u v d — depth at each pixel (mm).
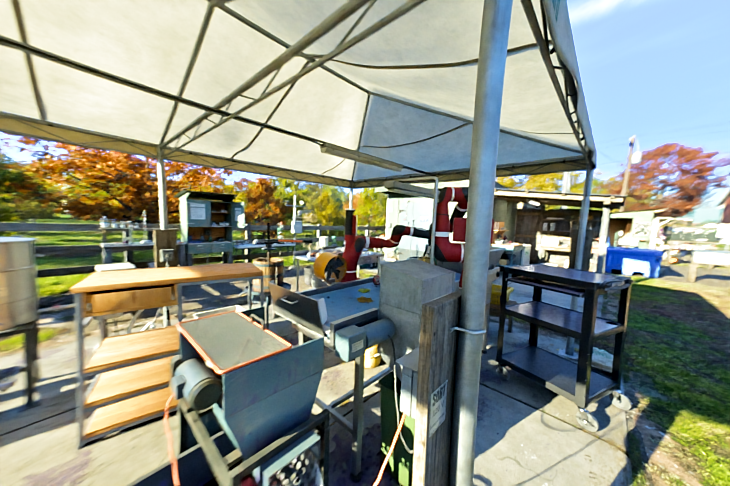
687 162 31194
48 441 1740
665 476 1645
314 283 3962
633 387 2488
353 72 2299
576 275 2116
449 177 3887
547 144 2794
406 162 3897
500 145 3051
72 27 1783
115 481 1479
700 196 35303
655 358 3018
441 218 1779
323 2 1367
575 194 5751
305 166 4242
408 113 3021
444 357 659
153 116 2621
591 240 2843
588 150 2471
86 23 1778
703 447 1862
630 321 4153
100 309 1639
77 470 1547
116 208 8639
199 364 1272
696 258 7570
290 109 2817
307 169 4388
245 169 3753
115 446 1680
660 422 2069
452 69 1517
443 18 1157
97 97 2258
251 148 3308
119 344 1939
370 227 10281
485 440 1770
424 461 630
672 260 11955
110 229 4717
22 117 2384
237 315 1390
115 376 1930
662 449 1832
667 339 3593
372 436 1760
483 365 2686
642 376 2664
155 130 2815
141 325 3368
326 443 1187
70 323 3439
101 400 1699
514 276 2412
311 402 1182
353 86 2762
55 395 2140
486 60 608
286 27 1837
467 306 664
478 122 626
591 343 1876
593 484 1546
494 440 1774
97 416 1827
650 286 6732
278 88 1260
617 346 2185
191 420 1218
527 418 1988
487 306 2891
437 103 2286
